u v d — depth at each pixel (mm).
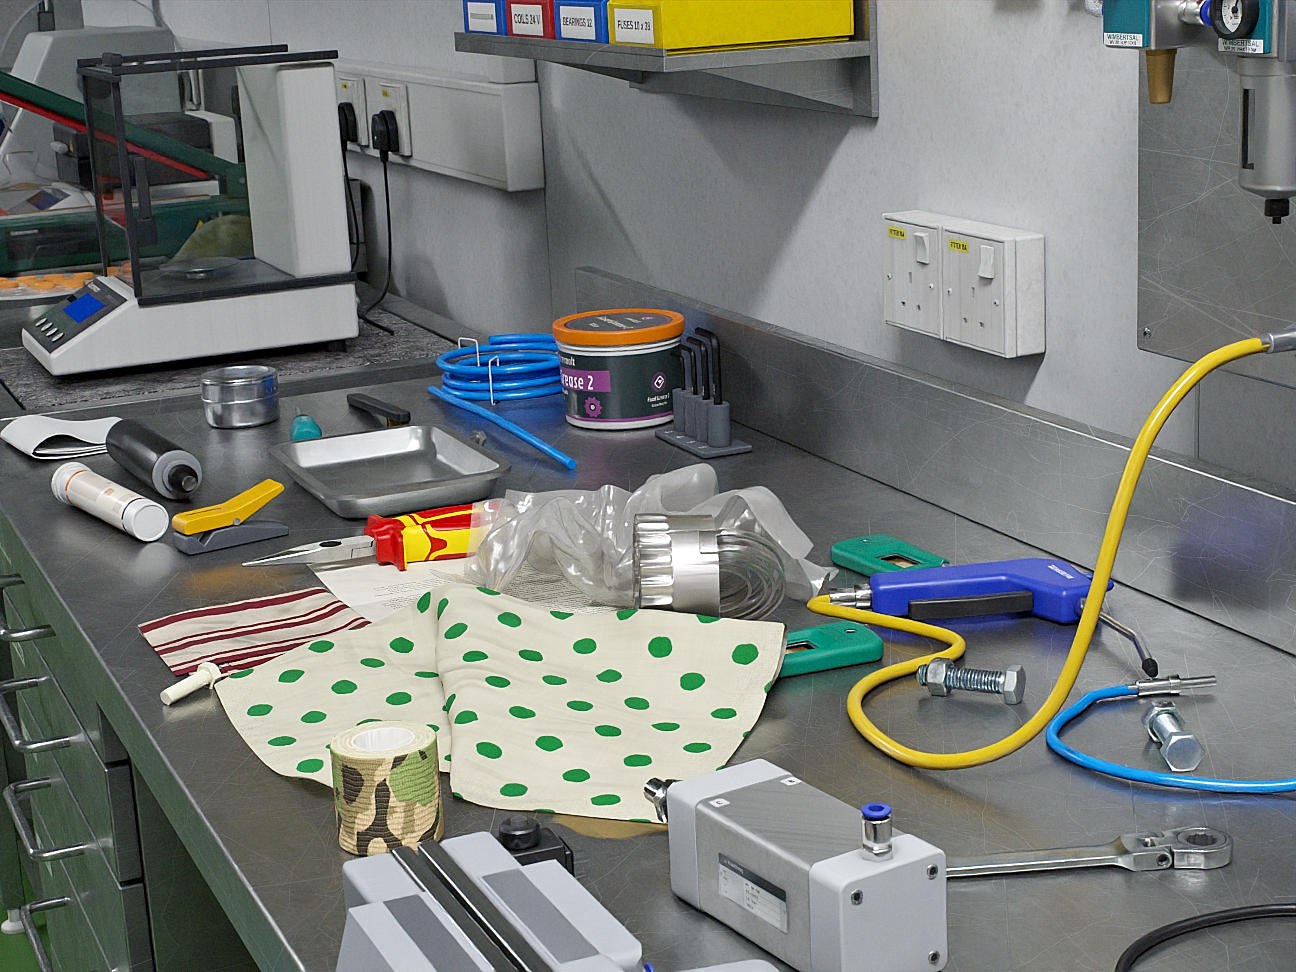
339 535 1585
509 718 1161
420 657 1296
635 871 1002
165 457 1697
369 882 708
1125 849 978
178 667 1310
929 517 1551
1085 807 1046
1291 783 1046
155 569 1524
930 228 1614
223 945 1603
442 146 2579
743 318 1846
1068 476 1416
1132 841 985
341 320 2427
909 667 1234
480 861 720
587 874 1001
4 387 2375
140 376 2360
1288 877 961
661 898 973
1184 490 1305
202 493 1726
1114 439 1373
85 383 2338
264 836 1062
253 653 1321
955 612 1312
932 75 1643
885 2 1690
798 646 1277
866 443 1661
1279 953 893
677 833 958
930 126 1657
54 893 1969
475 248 2666
